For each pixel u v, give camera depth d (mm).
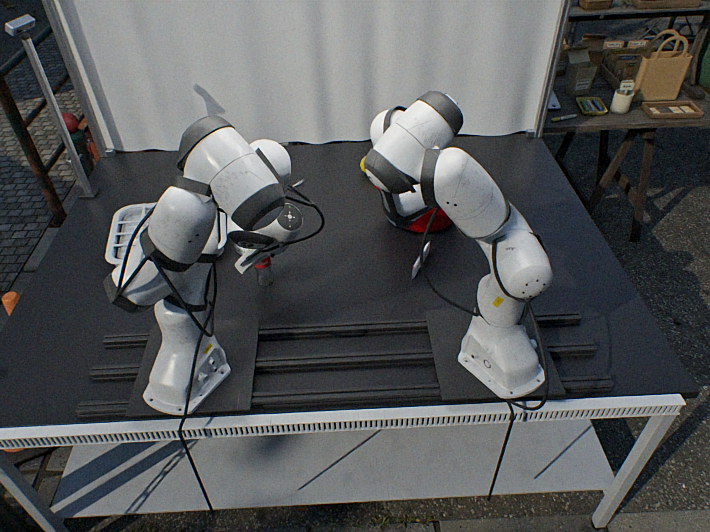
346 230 1866
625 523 1900
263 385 1398
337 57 2094
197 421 1329
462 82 2186
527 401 1343
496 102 2223
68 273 1743
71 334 1548
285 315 1578
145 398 1325
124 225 1822
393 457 1856
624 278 1651
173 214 935
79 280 1717
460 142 2286
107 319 1588
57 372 1449
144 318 1586
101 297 1657
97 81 2114
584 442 1877
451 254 1756
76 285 1700
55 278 1727
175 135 2265
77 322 1582
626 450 2098
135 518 1960
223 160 926
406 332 1507
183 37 2026
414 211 1438
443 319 1499
